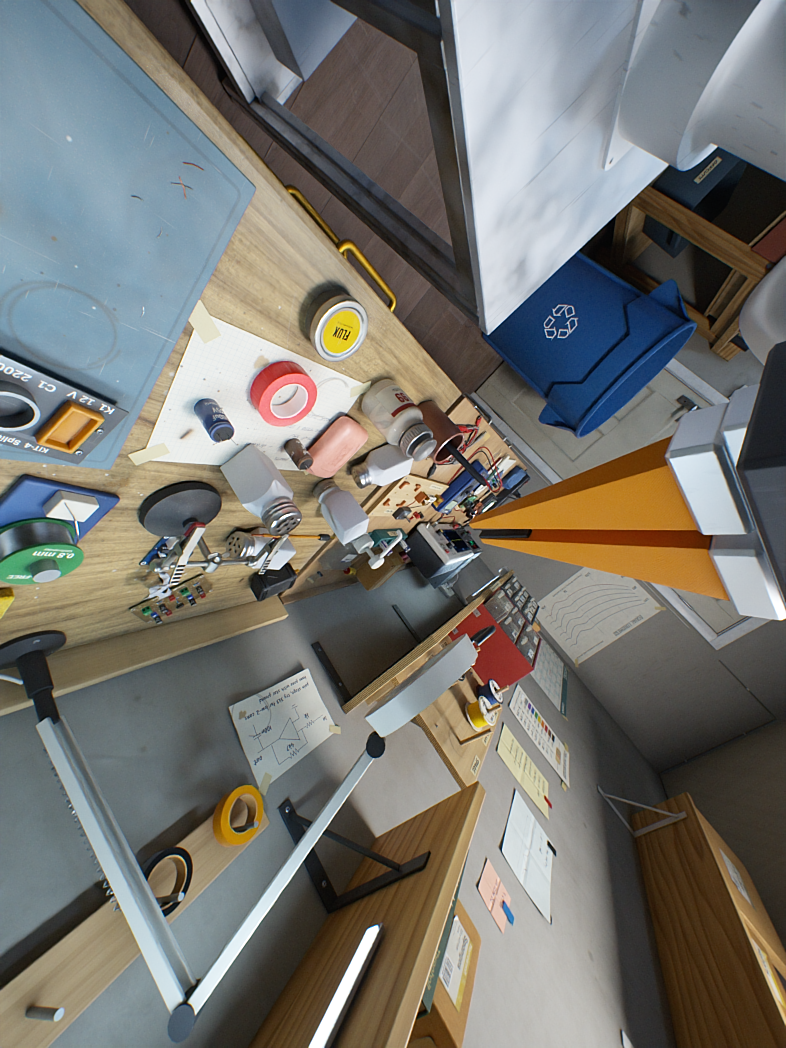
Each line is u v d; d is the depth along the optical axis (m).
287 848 0.515
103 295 0.214
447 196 0.340
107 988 0.338
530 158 0.312
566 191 0.370
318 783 0.610
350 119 0.870
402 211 0.514
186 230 0.215
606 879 0.992
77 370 0.235
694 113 0.286
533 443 2.262
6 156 0.157
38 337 0.211
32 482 0.269
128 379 0.259
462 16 0.208
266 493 0.367
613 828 1.210
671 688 1.936
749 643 1.790
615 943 0.849
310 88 0.785
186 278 0.233
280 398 0.365
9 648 0.392
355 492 0.646
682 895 1.009
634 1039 0.706
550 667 1.891
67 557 0.305
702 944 0.885
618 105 0.321
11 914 0.329
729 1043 0.721
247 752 0.562
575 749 1.423
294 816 0.535
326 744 0.670
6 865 0.344
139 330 0.240
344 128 0.877
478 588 1.945
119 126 0.170
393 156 0.993
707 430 0.087
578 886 0.893
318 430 0.442
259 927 0.439
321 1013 0.337
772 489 0.068
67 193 0.176
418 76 0.888
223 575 0.580
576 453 2.158
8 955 0.315
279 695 0.667
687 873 1.050
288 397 0.370
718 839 1.189
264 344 0.307
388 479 0.576
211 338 0.275
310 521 0.624
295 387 0.366
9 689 0.407
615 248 1.876
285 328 0.308
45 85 0.150
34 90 0.149
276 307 0.289
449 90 0.250
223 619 0.665
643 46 0.286
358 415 0.471
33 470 0.270
